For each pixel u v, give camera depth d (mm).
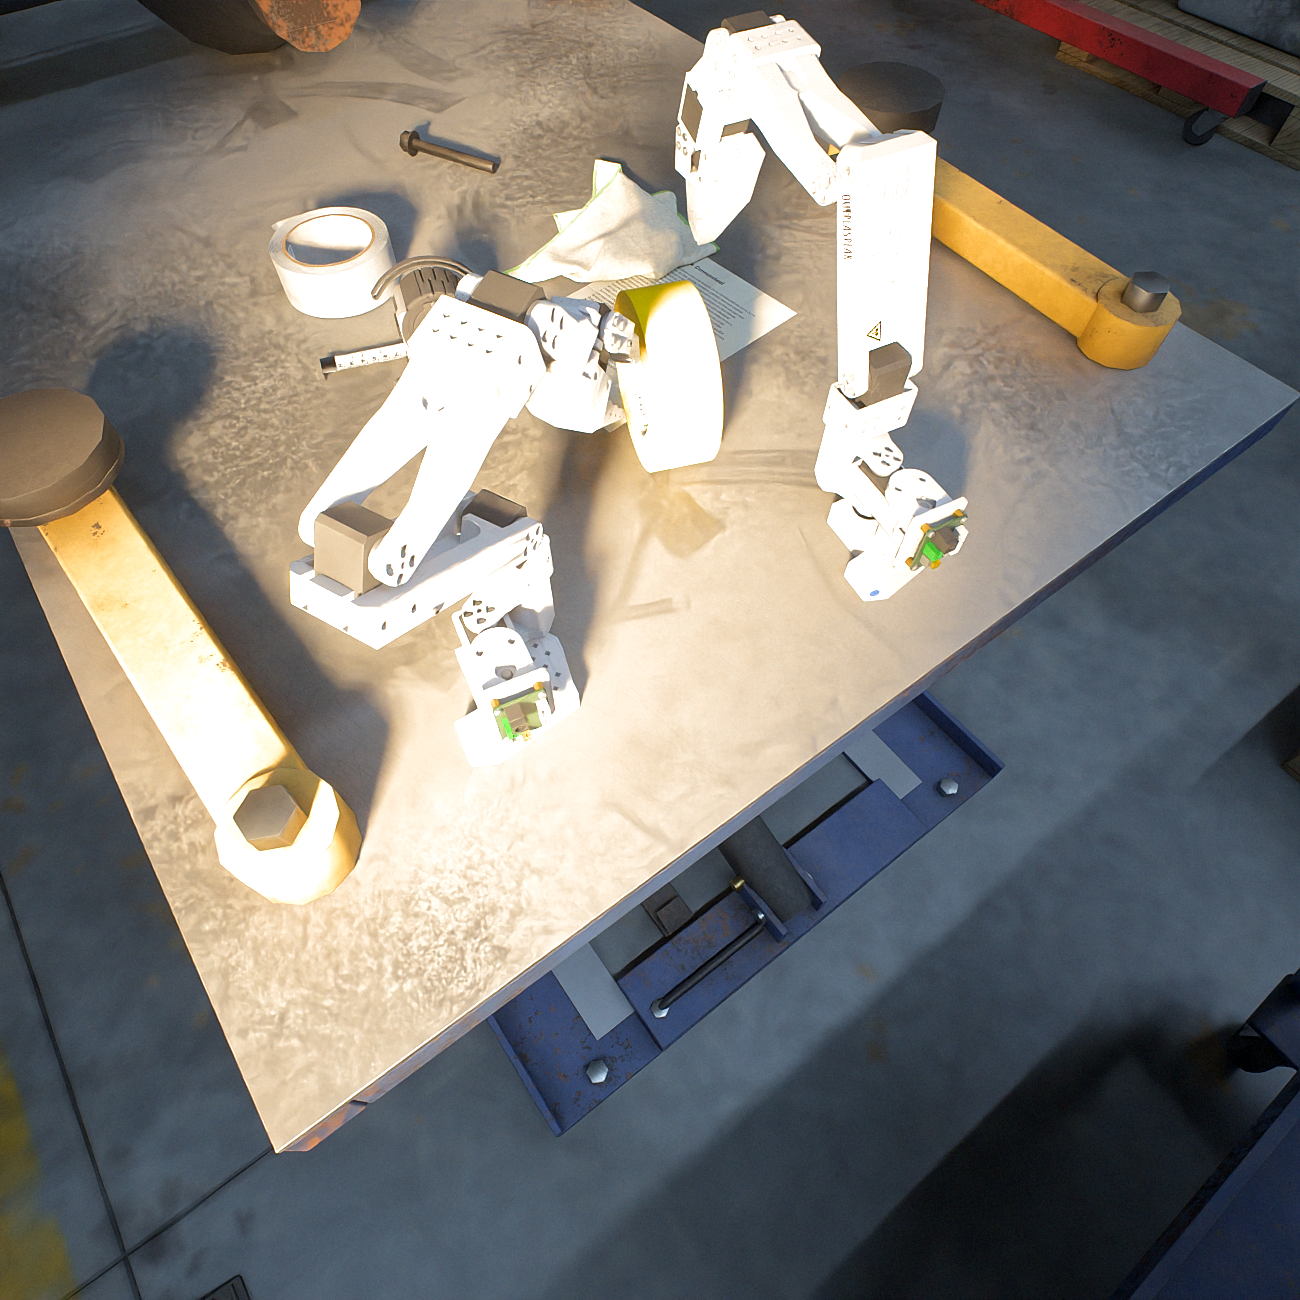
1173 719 1293
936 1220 950
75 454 550
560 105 980
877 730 1270
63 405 576
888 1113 1007
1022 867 1168
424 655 571
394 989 456
